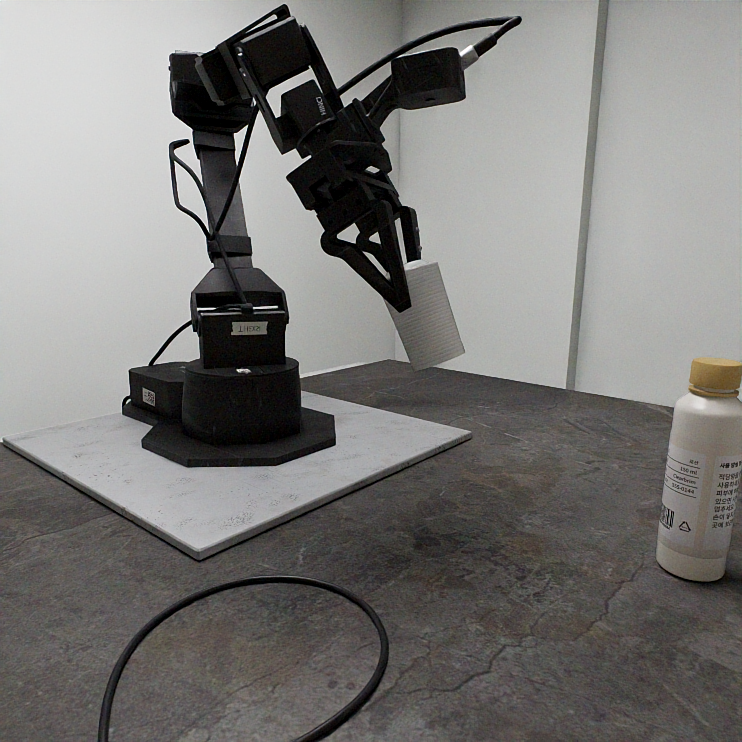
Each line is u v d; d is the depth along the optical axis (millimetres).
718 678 312
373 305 1870
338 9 1582
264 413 607
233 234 676
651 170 1444
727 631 351
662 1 1376
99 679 305
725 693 302
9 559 418
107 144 1184
